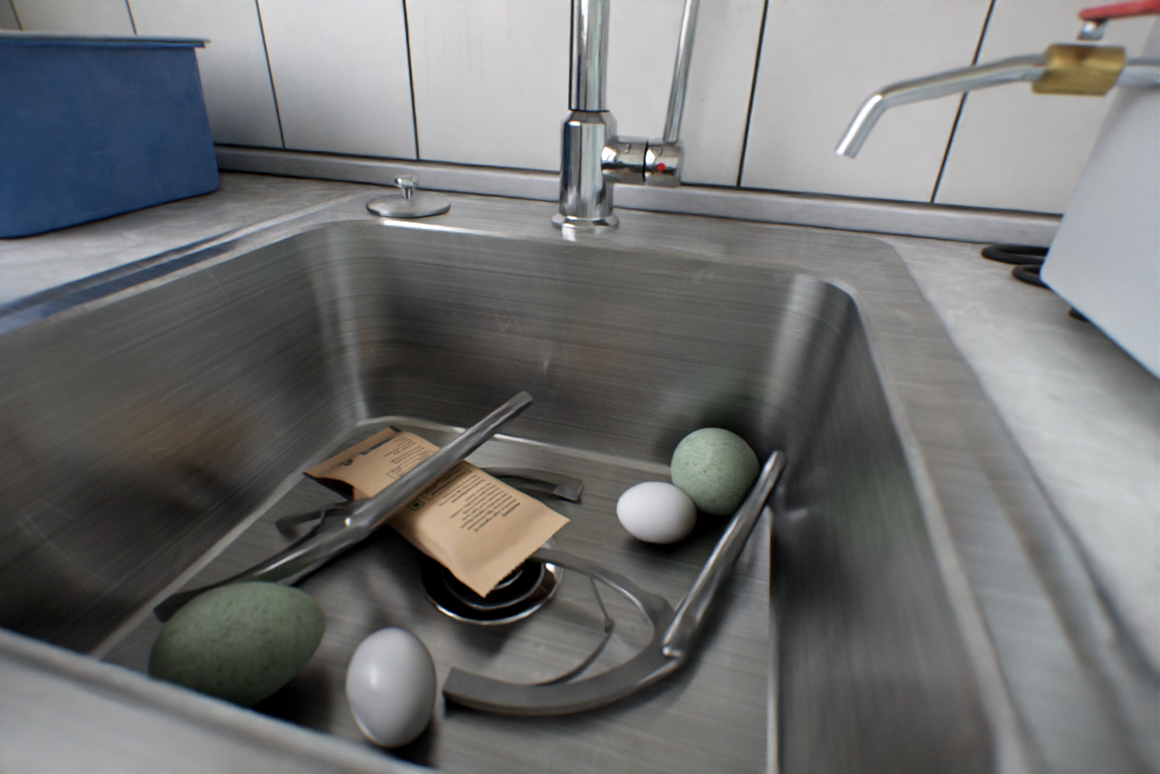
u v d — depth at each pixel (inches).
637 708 12.28
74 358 12.00
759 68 18.60
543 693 11.96
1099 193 12.15
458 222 18.65
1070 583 6.33
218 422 15.48
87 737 4.70
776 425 17.25
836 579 10.57
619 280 17.26
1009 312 13.65
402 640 11.66
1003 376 10.83
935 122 17.99
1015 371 11.03
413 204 19.27
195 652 10.82
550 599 14.63
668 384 18.12
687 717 12.15
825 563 11.50
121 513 13.25
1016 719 5.07
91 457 12.51
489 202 20.94
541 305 18.23
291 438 18.07
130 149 18.32
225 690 10.91
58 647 12.27
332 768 4.56
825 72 18.18
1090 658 5.58
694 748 11.61
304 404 18.46
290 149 24.50
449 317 19.26
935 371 10.68
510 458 19.58
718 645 13.64
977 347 11.90
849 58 17.85
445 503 14.94
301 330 18.02
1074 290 12.47
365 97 22.45
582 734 11.78
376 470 16.08
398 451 16.77
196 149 20.47
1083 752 4.84
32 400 11.36
